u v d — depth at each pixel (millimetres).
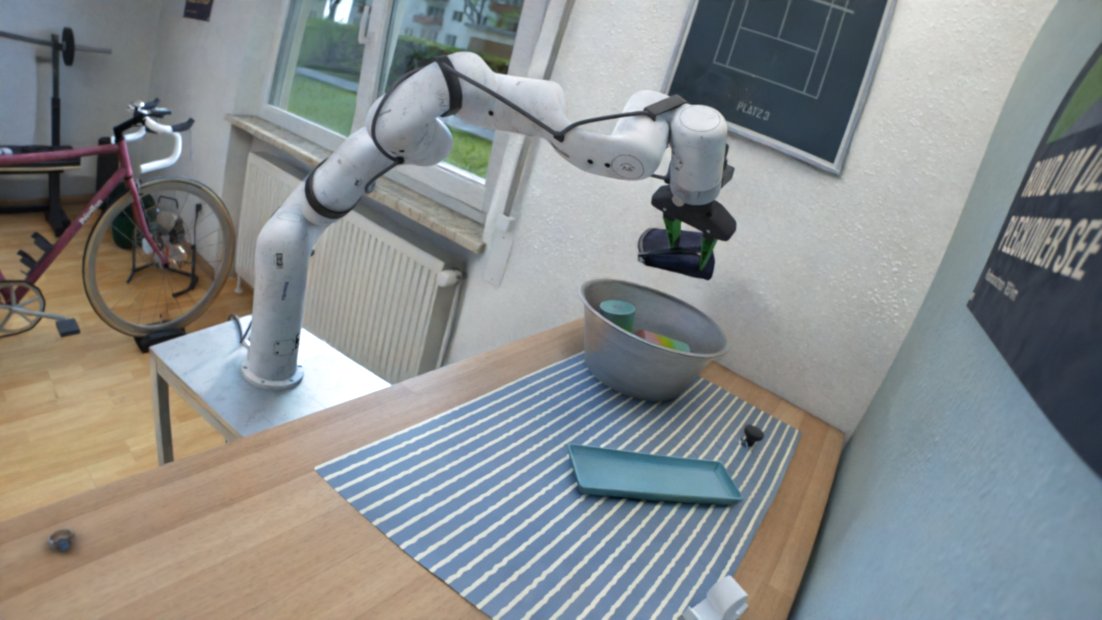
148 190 1745
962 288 669
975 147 897
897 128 983
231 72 2306
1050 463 236
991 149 822
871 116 1009
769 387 1237
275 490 579
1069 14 653
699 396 1101
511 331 1620
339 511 586
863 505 652
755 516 789
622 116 724
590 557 635
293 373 1031
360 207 2016
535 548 625
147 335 1970
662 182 1298
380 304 1941
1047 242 366
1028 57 781
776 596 641
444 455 730
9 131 2427
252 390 967
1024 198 481
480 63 752
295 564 502
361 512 595
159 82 2859
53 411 1496
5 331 1446
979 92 870
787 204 1147
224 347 1052
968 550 277
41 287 2045
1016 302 389
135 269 2444
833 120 1049
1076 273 292
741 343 1259
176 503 506
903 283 1034
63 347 1779
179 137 1586
